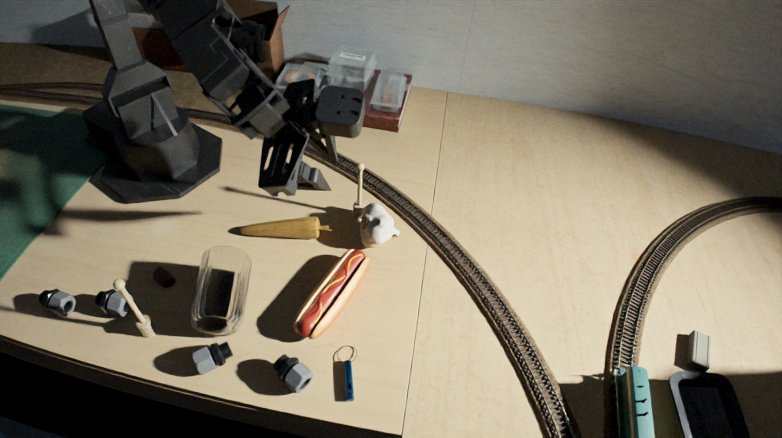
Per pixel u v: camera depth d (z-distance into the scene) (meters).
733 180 0.846
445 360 0.533
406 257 0.641
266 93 0.446
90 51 1.020
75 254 0.596
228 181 0.726
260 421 0.521
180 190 0.685
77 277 0.569
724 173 0.860
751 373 0.540
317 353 0.526
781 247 0.718
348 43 0.940
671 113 0.929
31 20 0.993
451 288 0.608
